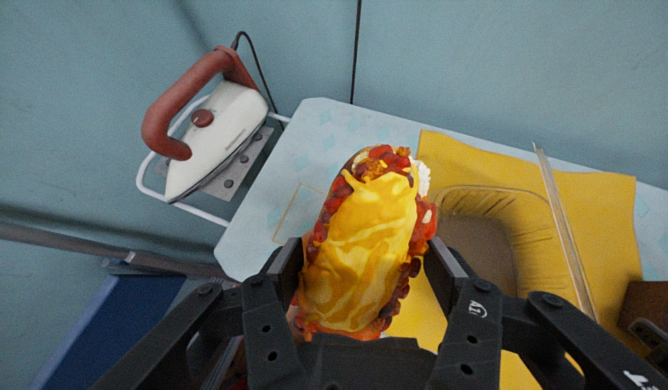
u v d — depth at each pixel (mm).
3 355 370
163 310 571
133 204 491
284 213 364
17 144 311
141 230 529
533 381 266
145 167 423
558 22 273
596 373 54
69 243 348
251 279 91
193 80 324
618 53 277
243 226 358
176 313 77
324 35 397
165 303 567
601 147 389
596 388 54
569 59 300
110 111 398
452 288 90
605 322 288
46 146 338
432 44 346
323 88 508
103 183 424
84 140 377
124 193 465
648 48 264
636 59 276
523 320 73
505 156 390
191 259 727
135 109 434
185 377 70
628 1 239
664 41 254
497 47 318
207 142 374
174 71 480
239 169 415
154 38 425
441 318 296
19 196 329
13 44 282
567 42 286
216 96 401
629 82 298
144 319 510
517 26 290
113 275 396
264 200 374
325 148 412
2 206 317
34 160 331
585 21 264
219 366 796
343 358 60
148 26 410
